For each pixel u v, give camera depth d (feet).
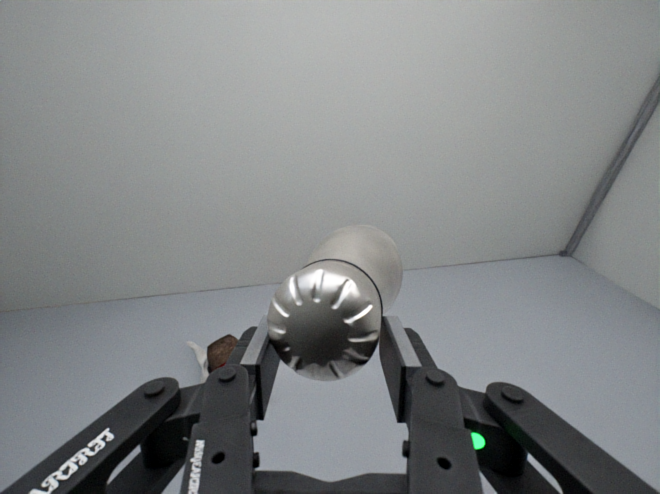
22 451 1.634
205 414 0.230
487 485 1.502
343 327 0.308
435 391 0.253
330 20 1.862
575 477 0.180
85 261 2.466
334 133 2.244
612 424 1.763
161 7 1.696
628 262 2.820
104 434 0.212
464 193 2.738
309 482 0.184
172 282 2.725
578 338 2.332
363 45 1.966
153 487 0.236
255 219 2.521
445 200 2.744
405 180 2.562
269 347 0.344
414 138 2.372
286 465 1.577
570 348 2.248
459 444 0.185
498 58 2.152
